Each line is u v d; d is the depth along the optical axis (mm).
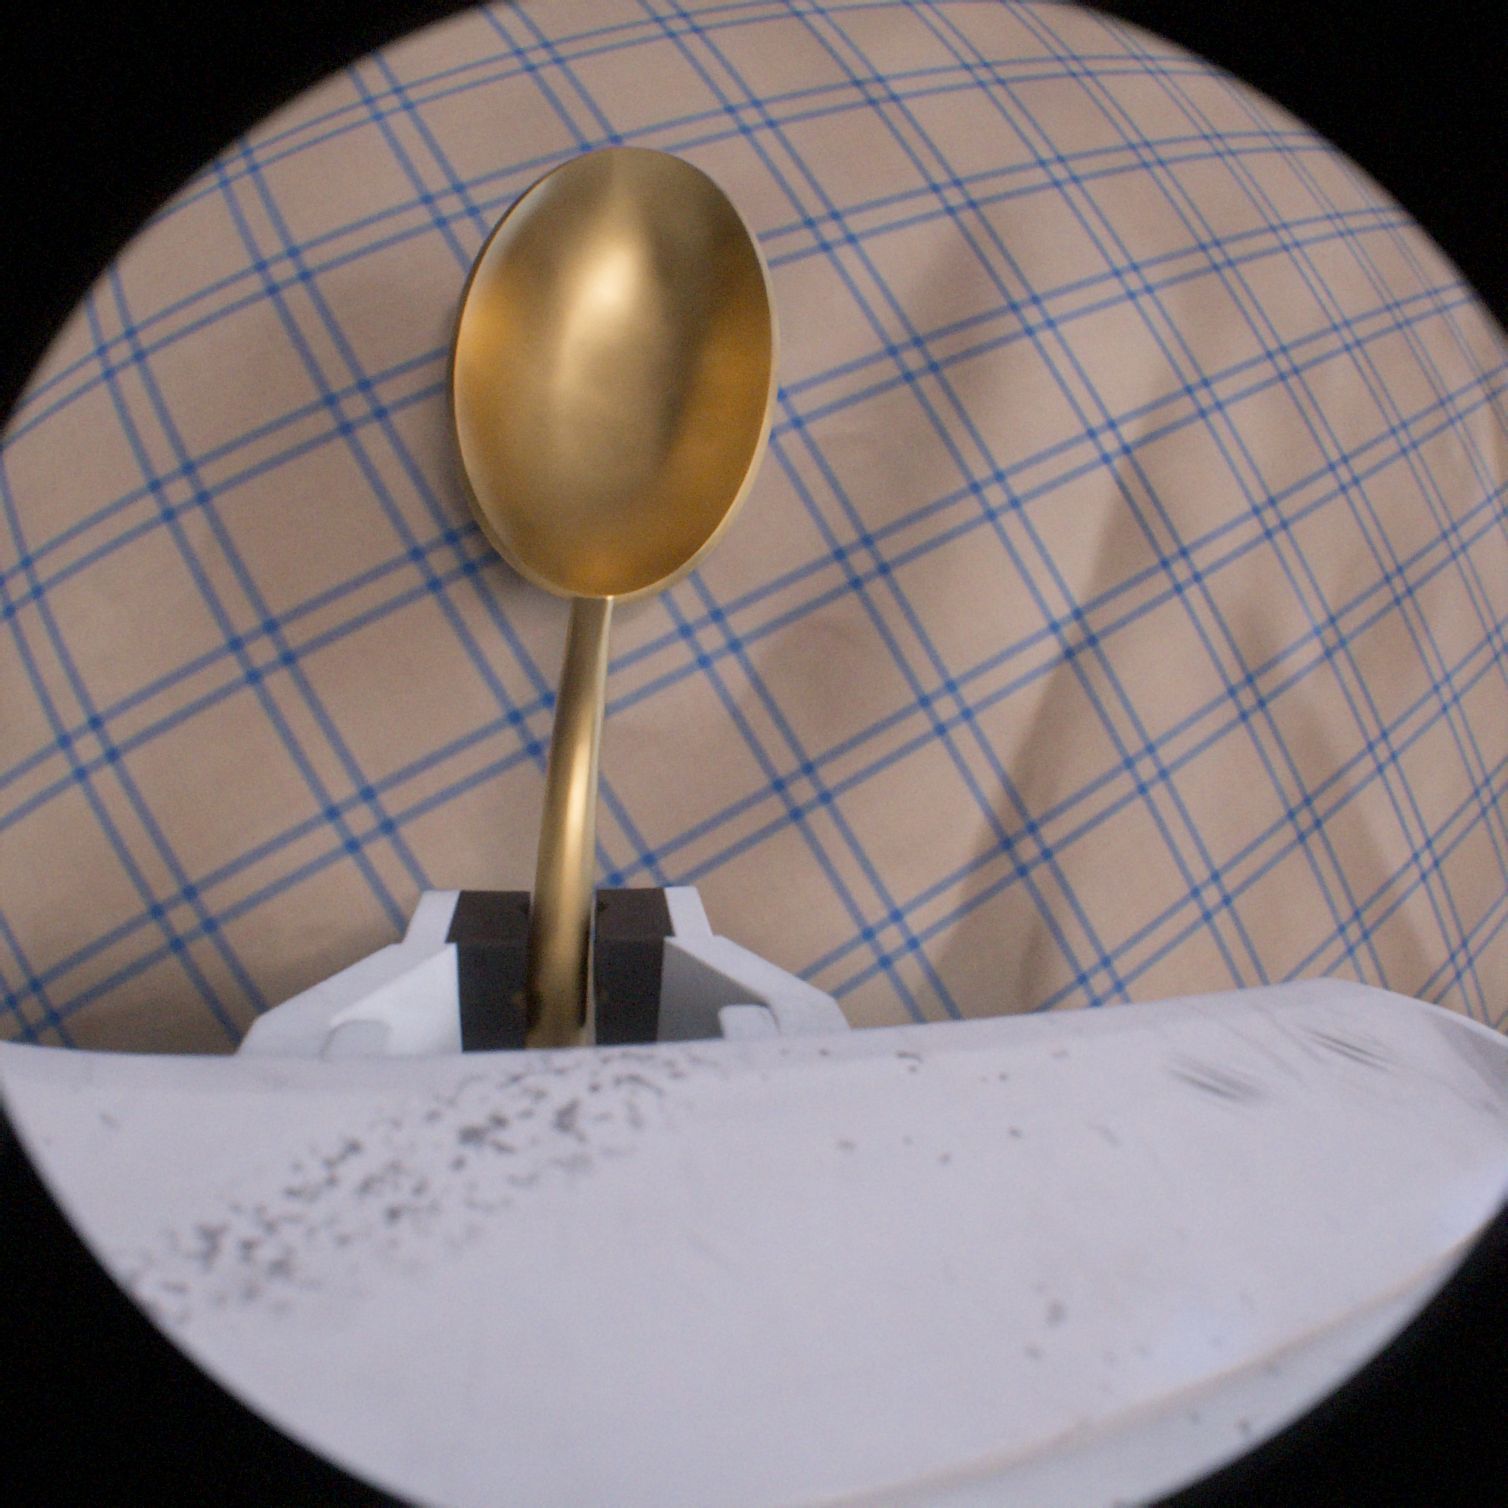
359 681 117
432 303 122
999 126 153
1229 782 156
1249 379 165
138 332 110
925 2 152
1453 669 177
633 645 128
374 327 120
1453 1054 67
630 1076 57
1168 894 151
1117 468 153
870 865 136
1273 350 168
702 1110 54
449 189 124
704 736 130
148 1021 106
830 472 138
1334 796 163
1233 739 157
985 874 141
